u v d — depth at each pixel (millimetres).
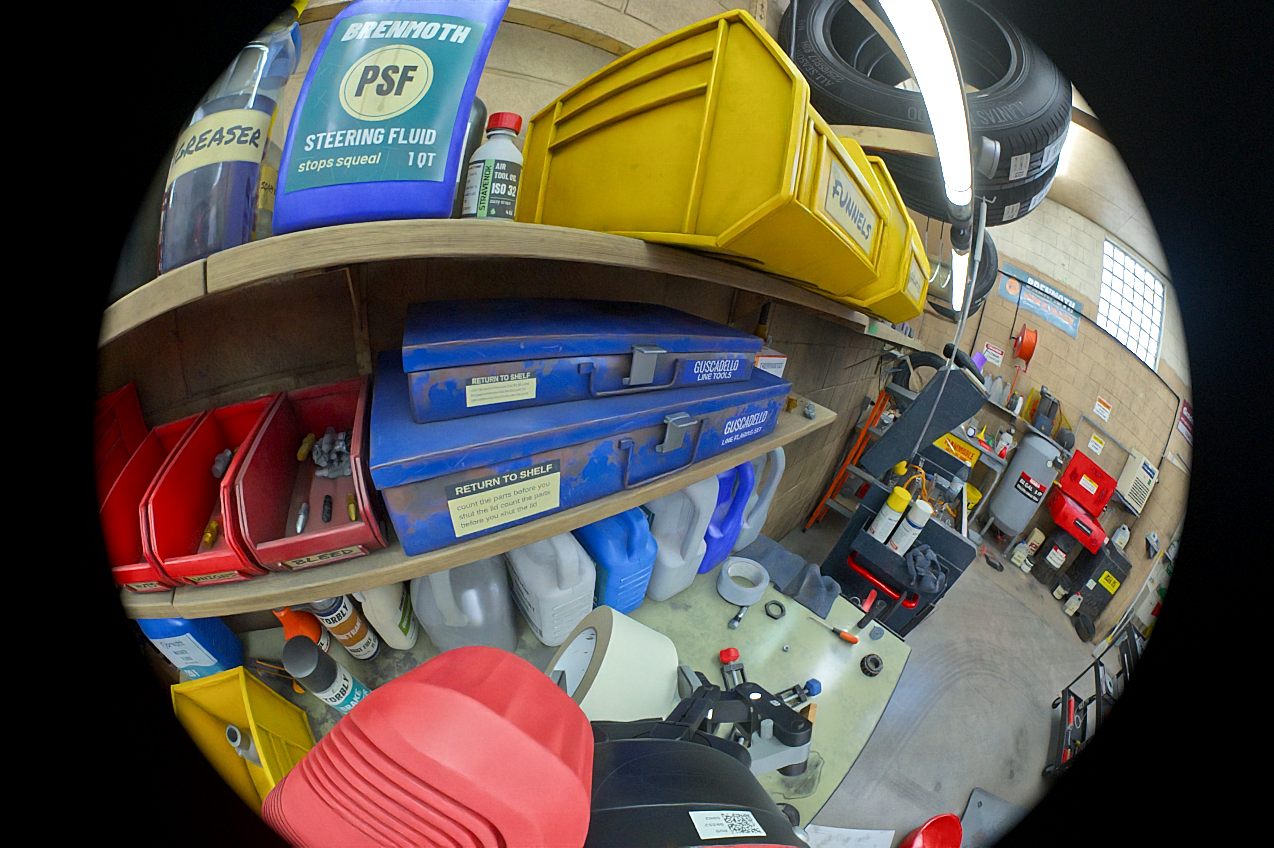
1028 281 1710
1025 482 1822
